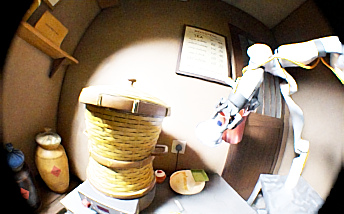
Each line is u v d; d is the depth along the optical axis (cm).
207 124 38.5
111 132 20.4
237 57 72.5
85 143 55.2
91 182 18.4
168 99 63.8
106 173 20.2
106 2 54.9
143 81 63.3
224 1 82.5
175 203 30.3
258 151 68.7
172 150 60.4
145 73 63.8
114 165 20.8
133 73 63.1
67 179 33.5
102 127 20.1
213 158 63.2
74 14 33.0
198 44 67.3
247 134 68.5
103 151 20.7
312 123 36.9
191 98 65.1
